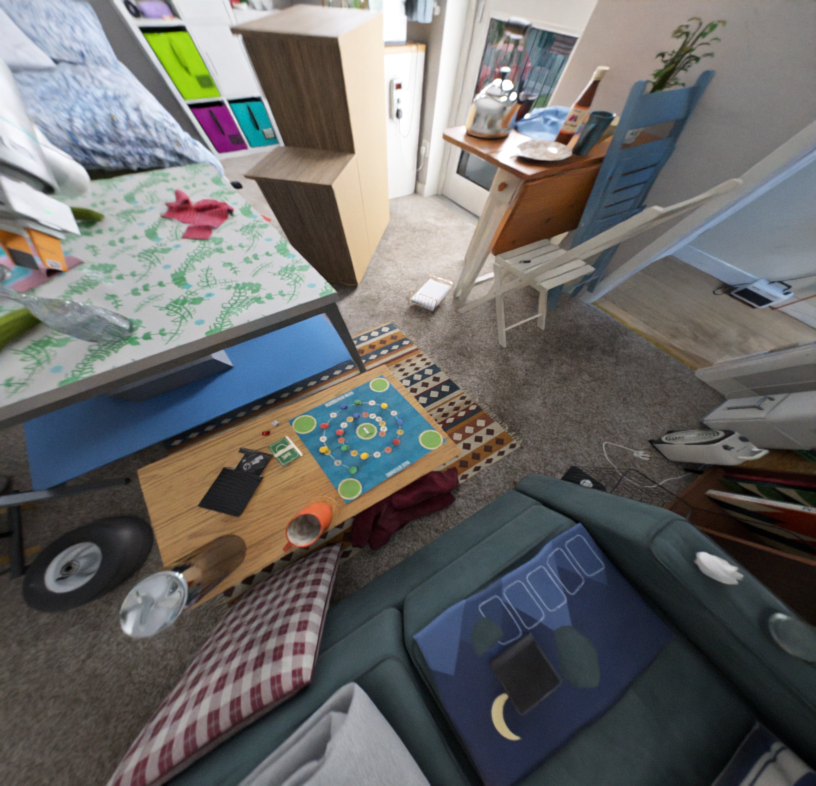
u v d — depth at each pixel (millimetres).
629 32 757
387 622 486
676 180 867
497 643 417
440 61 1230
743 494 813
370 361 1175
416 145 1628
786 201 1216
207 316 439
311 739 345
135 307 444
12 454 929
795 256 1294
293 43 674
